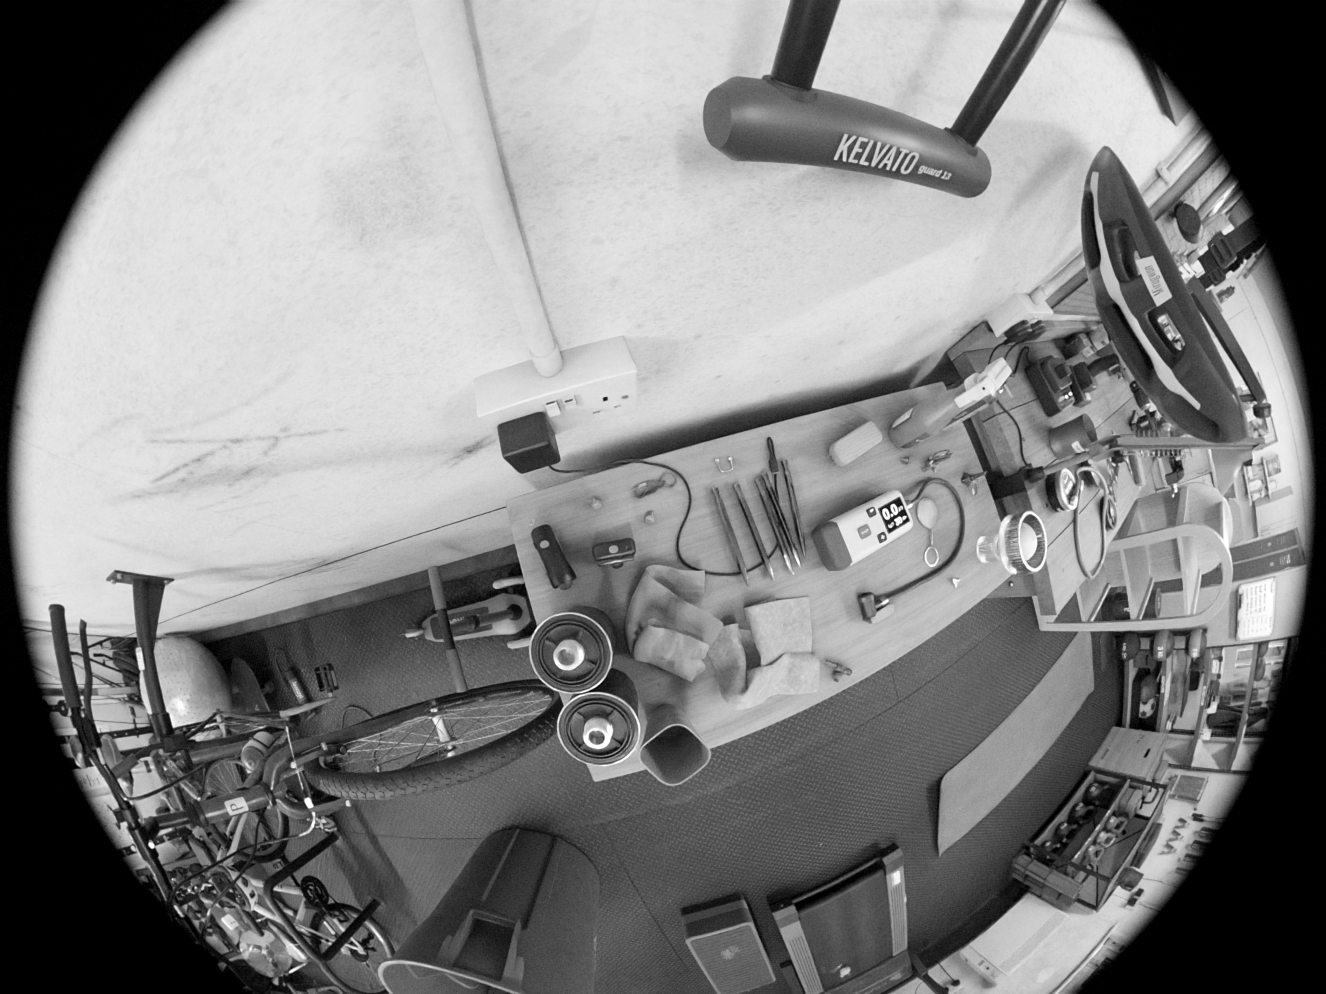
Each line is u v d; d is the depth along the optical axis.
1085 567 0.441
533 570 0.448
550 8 0.060
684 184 0.180
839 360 0.512
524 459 0.327
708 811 1.068
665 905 0.925
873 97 0.119
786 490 0.495
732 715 0.418
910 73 0.095
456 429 0.369
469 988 0.339
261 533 0.372
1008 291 0.382
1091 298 0.382
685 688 0.424
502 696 0.873
